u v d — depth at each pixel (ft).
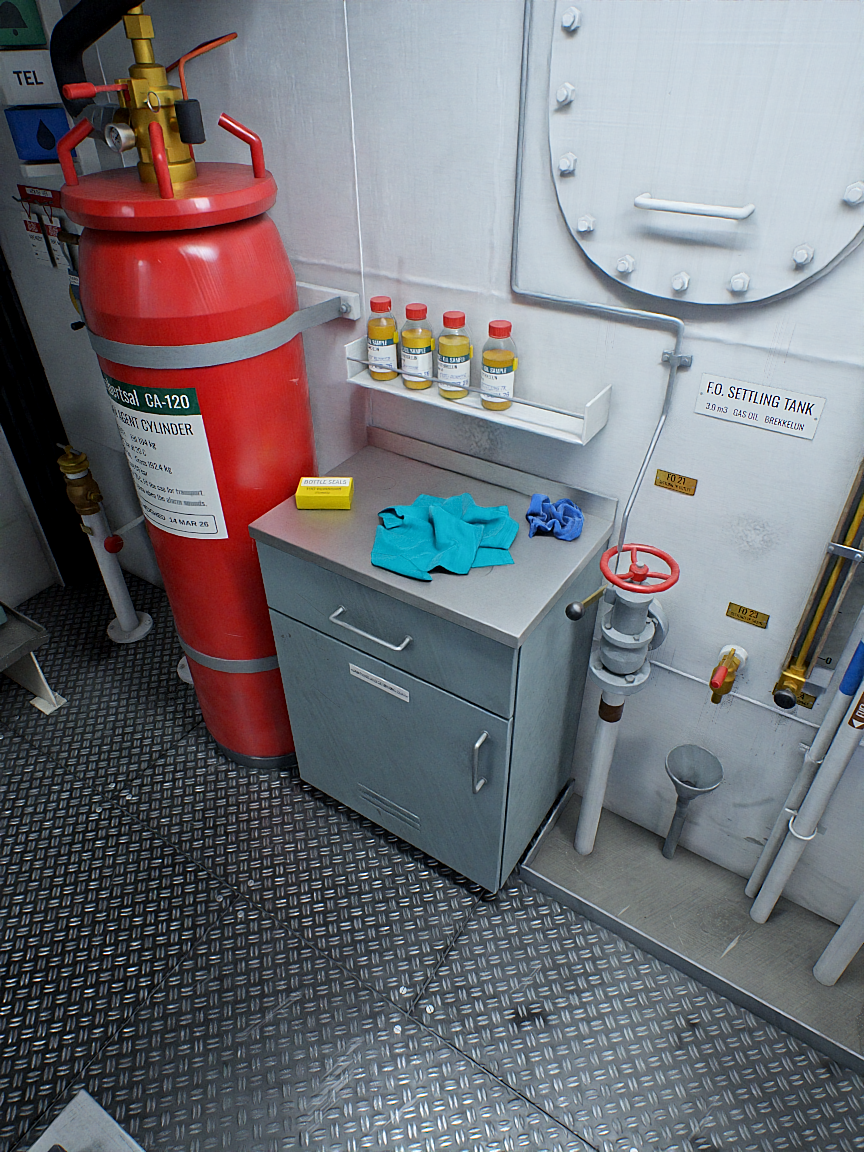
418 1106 4.750
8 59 4.894
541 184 3.990
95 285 4.321
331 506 4.972
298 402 5.075
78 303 6.314
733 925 5.630
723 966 5.394
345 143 4.513
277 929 5.668
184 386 4.517
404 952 5.518
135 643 8.221
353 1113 4.725
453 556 4.456
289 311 4.736
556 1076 4.872
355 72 4.243
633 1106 4.735
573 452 4.754
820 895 5.571
